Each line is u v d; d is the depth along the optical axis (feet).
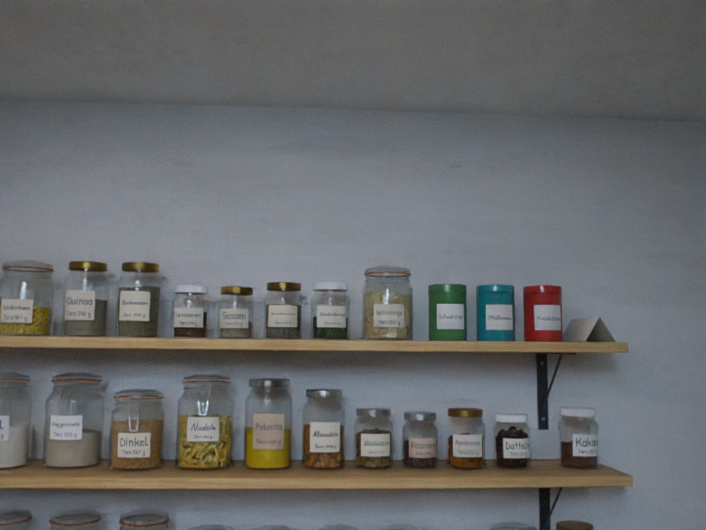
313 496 4.741
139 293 4.401
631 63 4.212
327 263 4.943
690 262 5.123
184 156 4.970
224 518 4.685
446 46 4.013
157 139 4.972
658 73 4.357
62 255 4.828
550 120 5.186
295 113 5.063
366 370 4.869
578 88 4.632
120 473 4.150
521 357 4.953
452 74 4.424
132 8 3.583
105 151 4.937
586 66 4.269
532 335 4.566
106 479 4.010
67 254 4.831
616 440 4.925
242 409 4.781
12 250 4.809
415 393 4.872
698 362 5.034
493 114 5.162
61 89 4.727
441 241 5.017
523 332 4.976
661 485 4.906
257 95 4.827
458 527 4.779
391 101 4.922
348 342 4.199
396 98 4.862
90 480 4.003
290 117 5.056
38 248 4.823
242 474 4.177
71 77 4.514
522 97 4.814
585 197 5.130
